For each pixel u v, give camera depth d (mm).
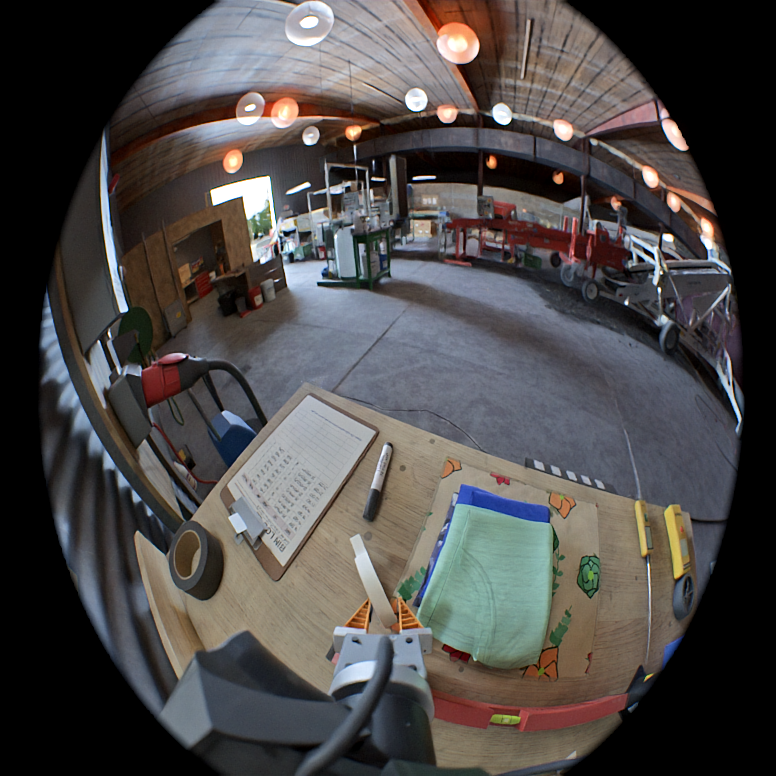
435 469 386
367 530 317
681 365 1836
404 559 282
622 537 201
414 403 1856
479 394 1871
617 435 1301
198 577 189
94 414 135
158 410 1982
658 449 1008
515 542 251
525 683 123
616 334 2664
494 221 4317
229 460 929
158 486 321
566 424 1513
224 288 4671
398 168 4802
